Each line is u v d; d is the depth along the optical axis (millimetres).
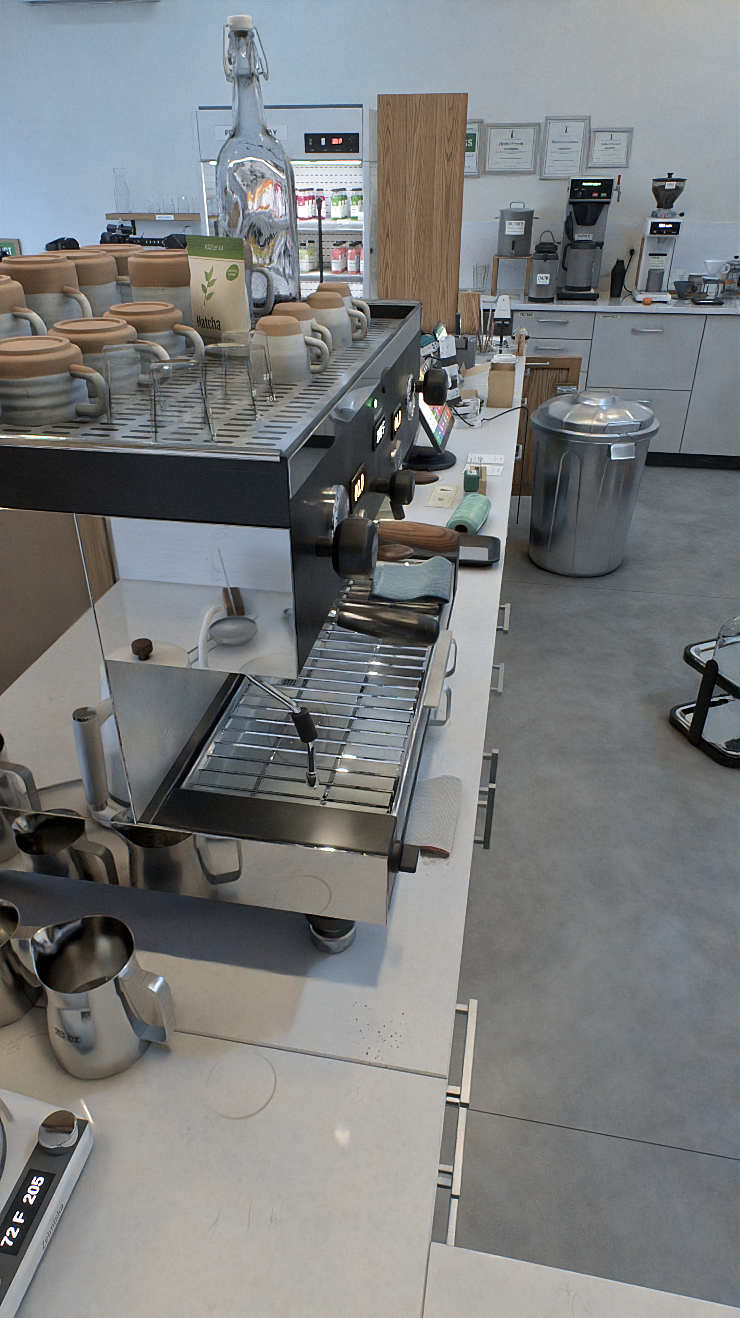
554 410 3467
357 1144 684
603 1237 1445
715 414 4823
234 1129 695
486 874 2177
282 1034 770
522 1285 599
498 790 2467
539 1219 1470
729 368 4686
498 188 5004
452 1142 1584
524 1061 1726
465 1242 1439
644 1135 1595
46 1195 624
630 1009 1830
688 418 4862
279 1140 687
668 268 4737
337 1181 660
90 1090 725
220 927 878
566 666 3072
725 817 2363
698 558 3902
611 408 3414
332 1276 604
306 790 885
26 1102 686
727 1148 1574
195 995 807
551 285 4691
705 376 4730
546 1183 1521
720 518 4336
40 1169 640
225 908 900
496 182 4990
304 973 828
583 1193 1506
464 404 2506
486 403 2778
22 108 5277
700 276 4884
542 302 4727
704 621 3368
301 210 4833
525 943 1985
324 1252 617
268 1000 802
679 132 4700
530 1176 1531
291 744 955
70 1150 652
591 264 4752
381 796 876
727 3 4384
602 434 3346
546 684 2967
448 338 2426
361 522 634
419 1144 684
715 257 4964
